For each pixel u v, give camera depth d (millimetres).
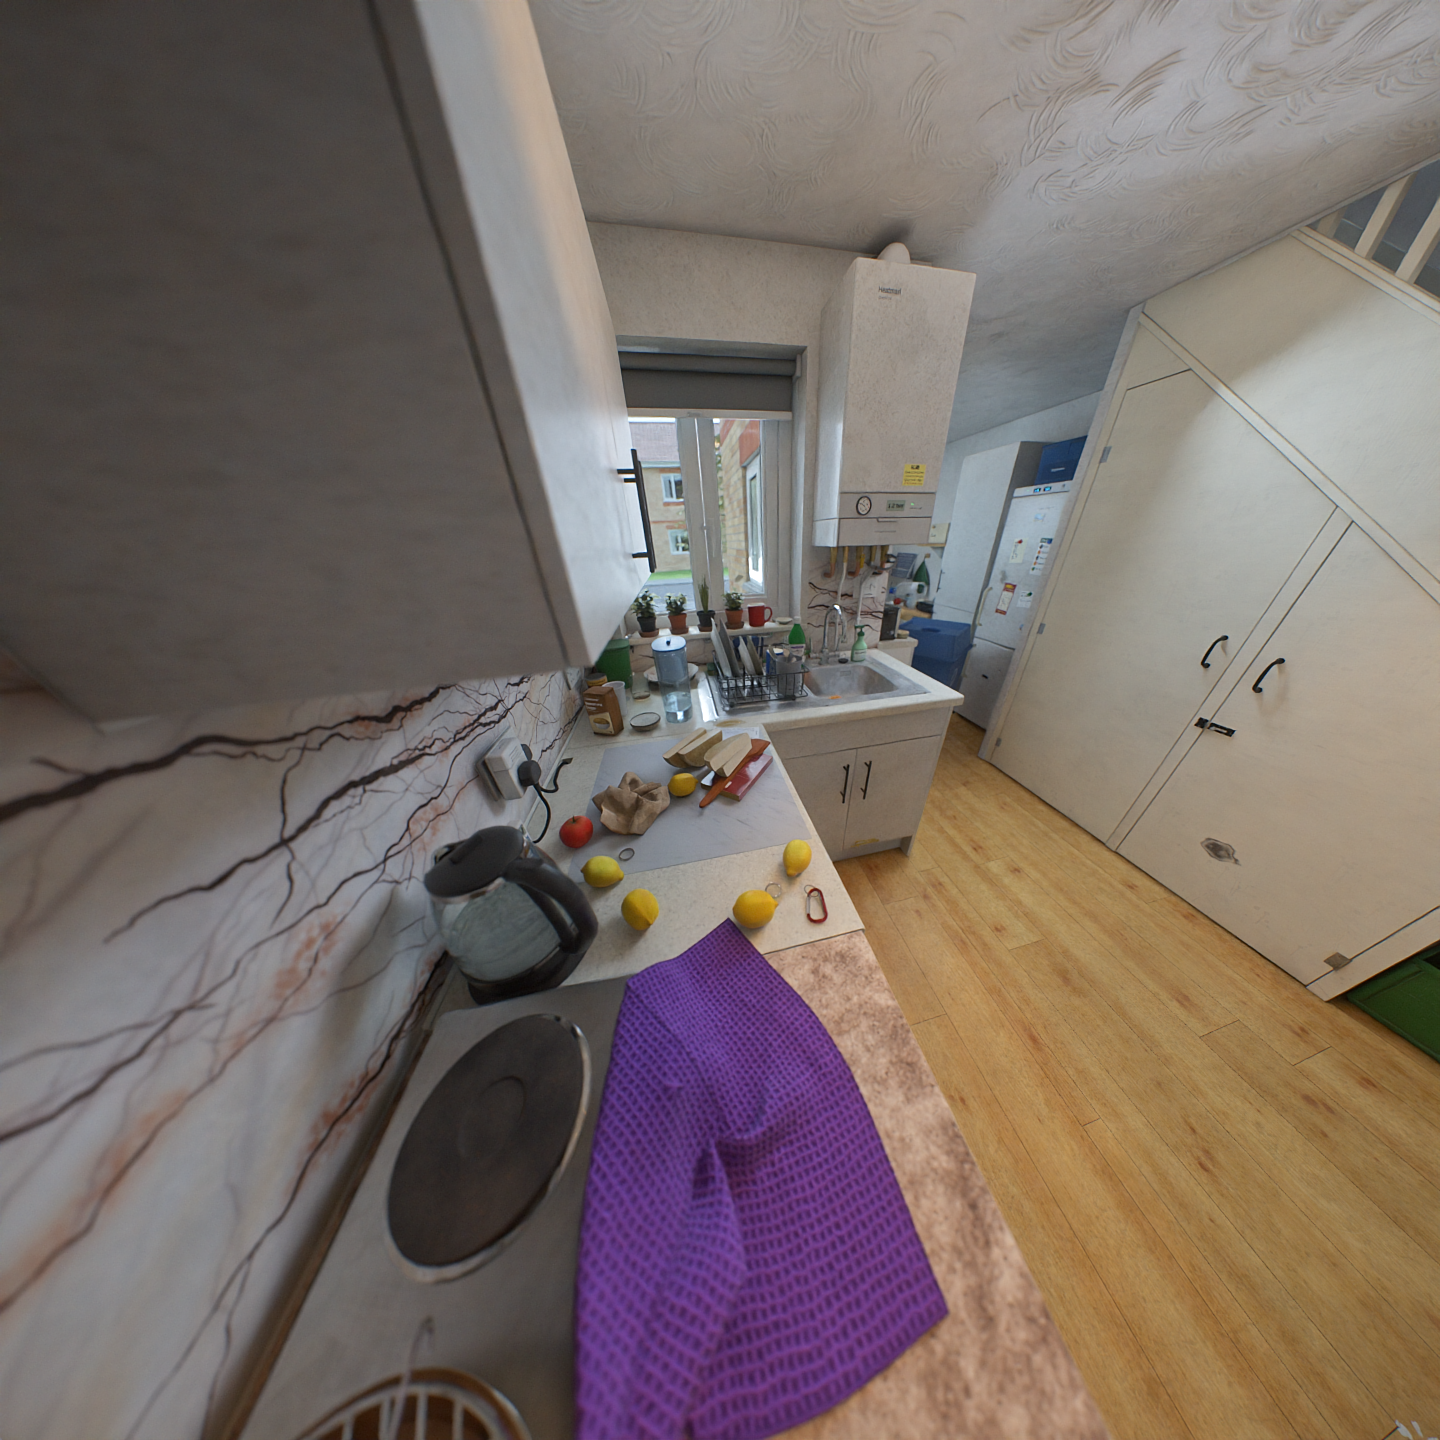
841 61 604
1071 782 1842
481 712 630
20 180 122
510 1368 210
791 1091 351
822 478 1254
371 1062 348
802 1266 267
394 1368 210
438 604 221
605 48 575
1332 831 1051
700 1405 220
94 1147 188
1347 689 994
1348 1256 704
